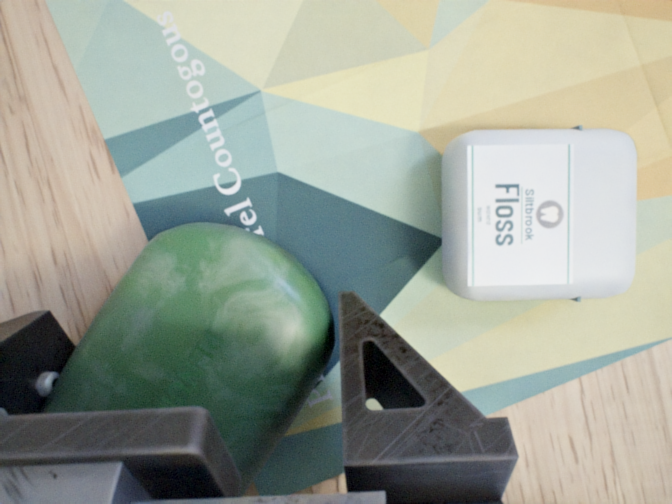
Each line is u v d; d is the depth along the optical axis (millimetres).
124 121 141
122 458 72
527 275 124
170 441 72
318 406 147
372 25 141
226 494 83
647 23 141
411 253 145
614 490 151
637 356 148
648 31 141
